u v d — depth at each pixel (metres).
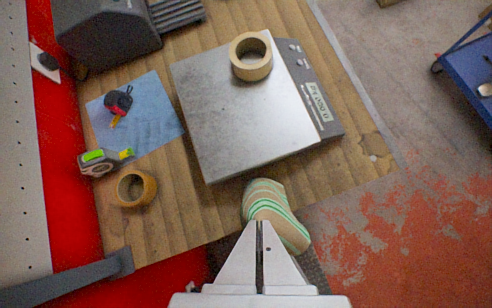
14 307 0.305
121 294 0.567
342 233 1.323
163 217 0.568
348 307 0.086
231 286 0.113
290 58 0.580
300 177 0.567
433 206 1.319
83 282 0.425
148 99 0.655
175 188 0.585
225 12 0.713
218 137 0.505
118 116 0.638
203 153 0.499
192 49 0.687
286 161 0.580
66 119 0.602
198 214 0.564
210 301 0.089
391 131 1.450
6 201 0.367
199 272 1.118
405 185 1.361
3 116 0.413
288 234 0.302
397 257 1.268
